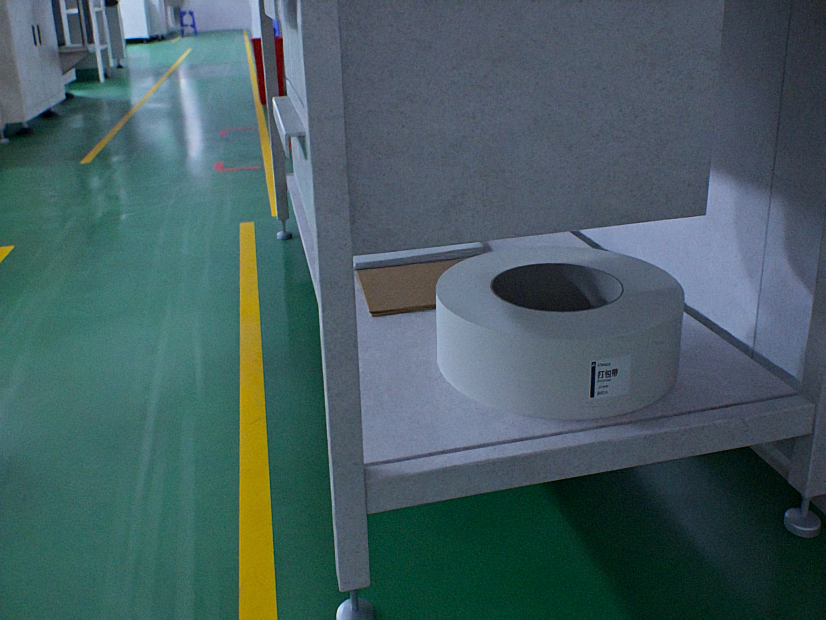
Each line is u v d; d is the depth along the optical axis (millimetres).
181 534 1139
